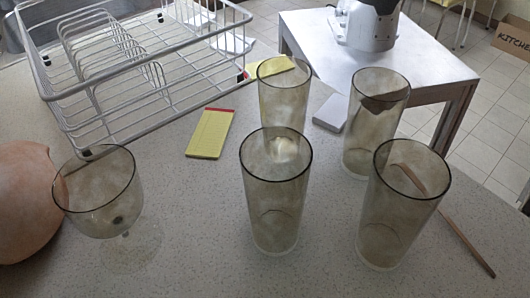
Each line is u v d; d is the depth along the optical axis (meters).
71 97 0.561
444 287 0.319
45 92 0.390
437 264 0.337
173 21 0.776
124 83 0.587
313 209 0.390
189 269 0.338
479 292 0.312
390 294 0.316
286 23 0.908
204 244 0.358
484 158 1.713
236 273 0.335
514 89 2.189
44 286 0.319
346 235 0.365
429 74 0.720
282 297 0.317
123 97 0.556
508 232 0.360
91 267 0.337
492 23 2.891
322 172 0.431
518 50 2.492
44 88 0.412
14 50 0.815
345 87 0.684
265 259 0.345
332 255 0.348
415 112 1.997
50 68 0.637
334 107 0.511
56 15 0.987
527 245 0.346
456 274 0.328
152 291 0.321
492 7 2.751
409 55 0.780
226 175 0.429
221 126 0.493
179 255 0.349
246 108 0.530
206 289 0.323
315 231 0.369
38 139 0.483
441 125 0.828
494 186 1.573
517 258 0.336
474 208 0.386
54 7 0.972
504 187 1.567
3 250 0.289
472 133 1.857
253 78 0.586
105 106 0.539
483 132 1.863
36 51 0.592
